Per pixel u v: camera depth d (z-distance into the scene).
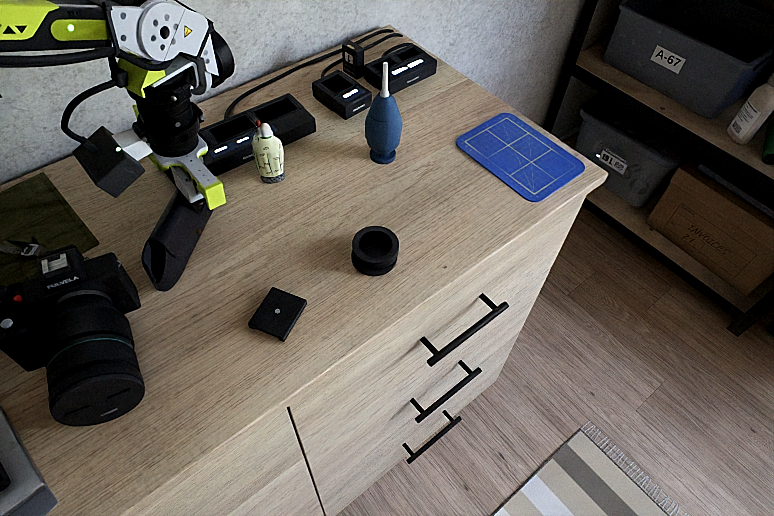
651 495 1.368
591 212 1.878
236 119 0.838
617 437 1.457
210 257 0.707
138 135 0.585
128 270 0.692
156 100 0.545
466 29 1.266
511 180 0.803
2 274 0.683
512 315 1.083
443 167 0.821
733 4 1.517
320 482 0.966
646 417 1.493
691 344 1.635
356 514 1.326
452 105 0.914
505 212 0.767
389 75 0.914
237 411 0.582
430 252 0.720
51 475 0.538
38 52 0.715
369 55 1.000
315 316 0.656
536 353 1.606
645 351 1.618
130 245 0.717
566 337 1.641
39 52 0.716
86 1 0.456
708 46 1.366
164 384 0.599
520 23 1.394
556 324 1.668
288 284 0.684
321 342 0.635
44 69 0.733
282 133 0.820
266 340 0.635
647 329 1.664
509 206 0.774
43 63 0.409
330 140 0.853
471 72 1.396
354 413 0.826
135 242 0.720
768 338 1.654
